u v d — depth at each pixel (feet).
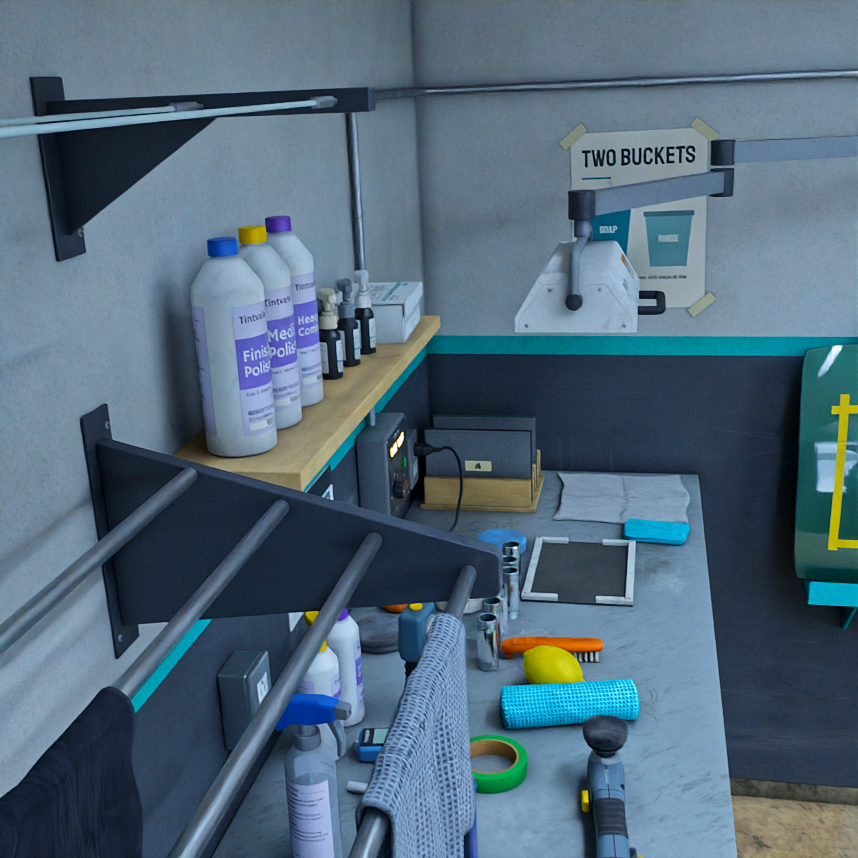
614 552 7.163
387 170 7.261
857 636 8.707
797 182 7.739
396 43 7.437
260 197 4.929
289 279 4.199
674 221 7.980
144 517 3.084
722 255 7.996
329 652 4.996
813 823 8.979
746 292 8.044
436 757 2.760
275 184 5.121
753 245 7.931
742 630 8.885
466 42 7.883
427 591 3.408
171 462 3.457
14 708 3.085
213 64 4.376
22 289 3.081
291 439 4.169
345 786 4.921
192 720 4.305
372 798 2.243
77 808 2.133
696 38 7.576
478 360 8.611
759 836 8.855
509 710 5.218
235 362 3.872
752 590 8.760
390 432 6.679
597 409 8.545
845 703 8.907
